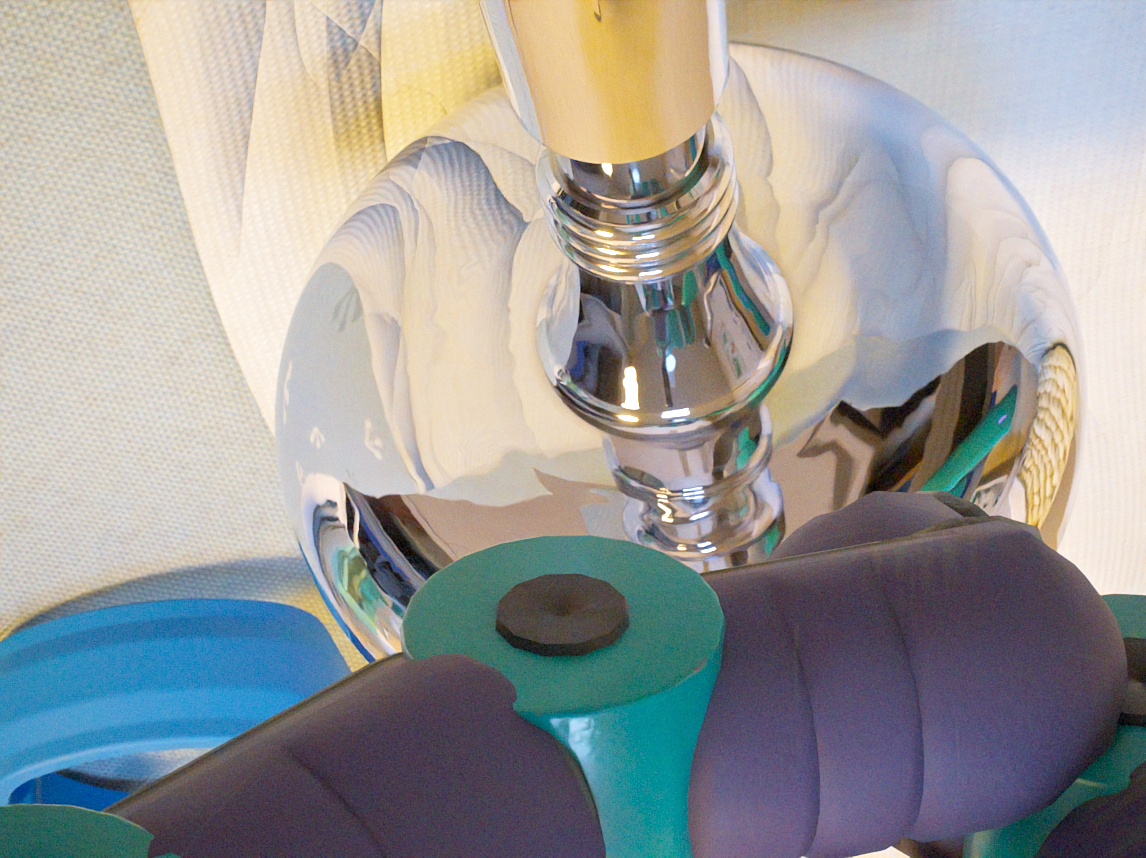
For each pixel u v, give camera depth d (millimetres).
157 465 360
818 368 279
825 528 161
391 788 128
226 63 300
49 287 329
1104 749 143
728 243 267
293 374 289
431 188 293
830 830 139
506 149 294
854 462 274
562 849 131
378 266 290
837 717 137
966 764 138
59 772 413
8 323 332
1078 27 331
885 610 139
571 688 133
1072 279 370
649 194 255
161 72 297
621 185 253
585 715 132
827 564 141
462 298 287
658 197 255
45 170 314
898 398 277
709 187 257
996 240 285
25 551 368
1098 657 141
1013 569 141
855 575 140
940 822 140
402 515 278
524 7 230
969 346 279
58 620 375
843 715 137
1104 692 141
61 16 296
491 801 129
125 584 379
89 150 313
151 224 324
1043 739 139
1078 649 140
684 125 245
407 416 282
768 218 287
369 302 288
